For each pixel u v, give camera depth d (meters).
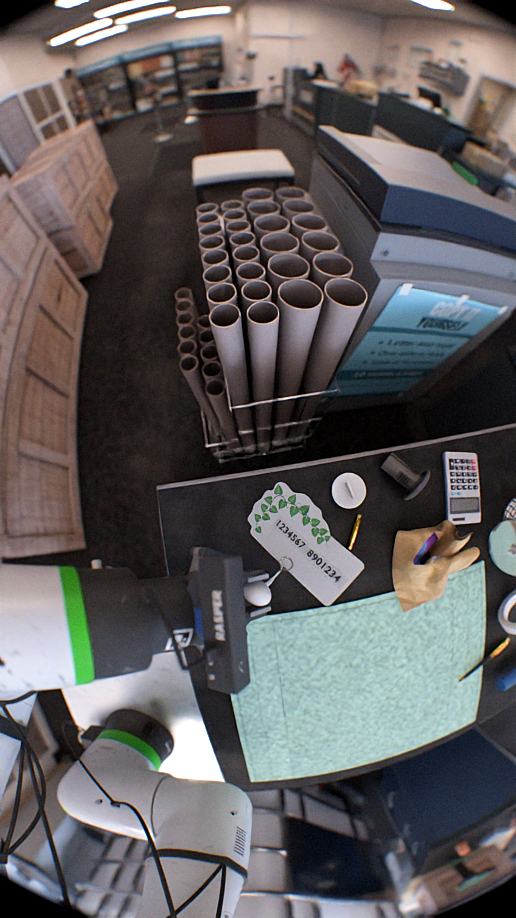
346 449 1.369
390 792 0.602
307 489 0.424
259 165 0.987
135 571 1.236
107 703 0.373
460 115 1.481
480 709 0.306
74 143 0.950
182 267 1.684
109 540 1.271
